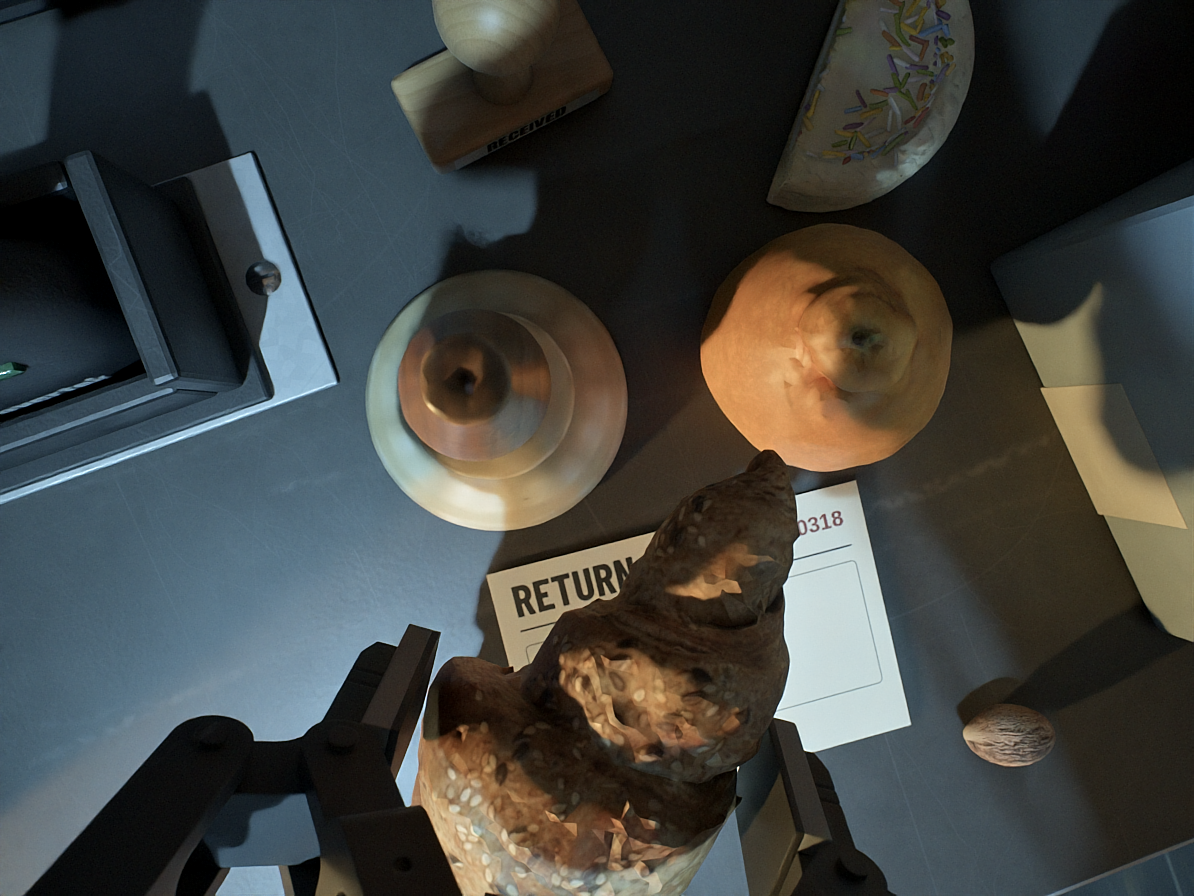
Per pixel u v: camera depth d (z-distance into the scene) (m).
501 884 0.160
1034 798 0.295
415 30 0.270
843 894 0.135
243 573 0.273
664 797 0.160
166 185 0.259
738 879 0.289
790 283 0.220
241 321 0.263
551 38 0.213
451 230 0.273
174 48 0.265
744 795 0.180
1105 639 0.295
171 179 0.264
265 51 0.267
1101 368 0.255
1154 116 0.288
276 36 0.267
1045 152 0.286
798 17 0.278
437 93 0.255
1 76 0.262
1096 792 0.297
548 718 0.167
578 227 0.276
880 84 0.262
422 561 0.277
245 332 0.263
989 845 0.295
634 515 0.281
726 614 0.164
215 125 0.267
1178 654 0.297
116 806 0.114
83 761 0.272
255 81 0.267
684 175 0.278
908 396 0.219
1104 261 0.232
